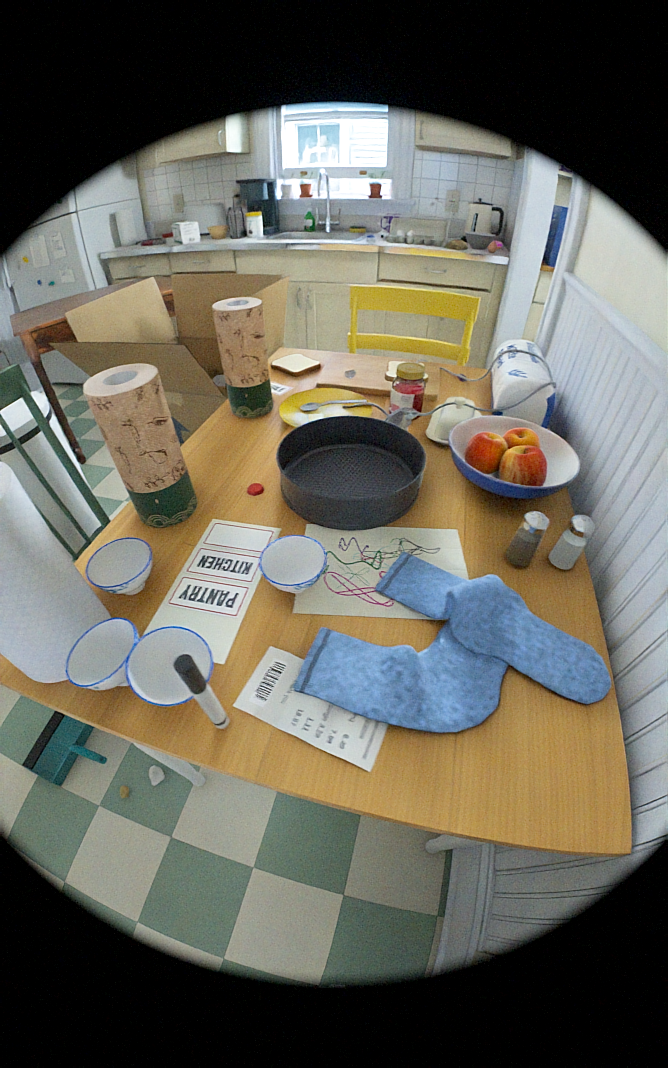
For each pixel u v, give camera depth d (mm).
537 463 576
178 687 406
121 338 1140
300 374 997
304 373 1005
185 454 743
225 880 832
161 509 574
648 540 441
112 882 802
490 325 1977
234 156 2061
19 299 2292
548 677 419
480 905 640
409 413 724
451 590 445
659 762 334
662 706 356
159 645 413
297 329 2261
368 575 533
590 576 532
